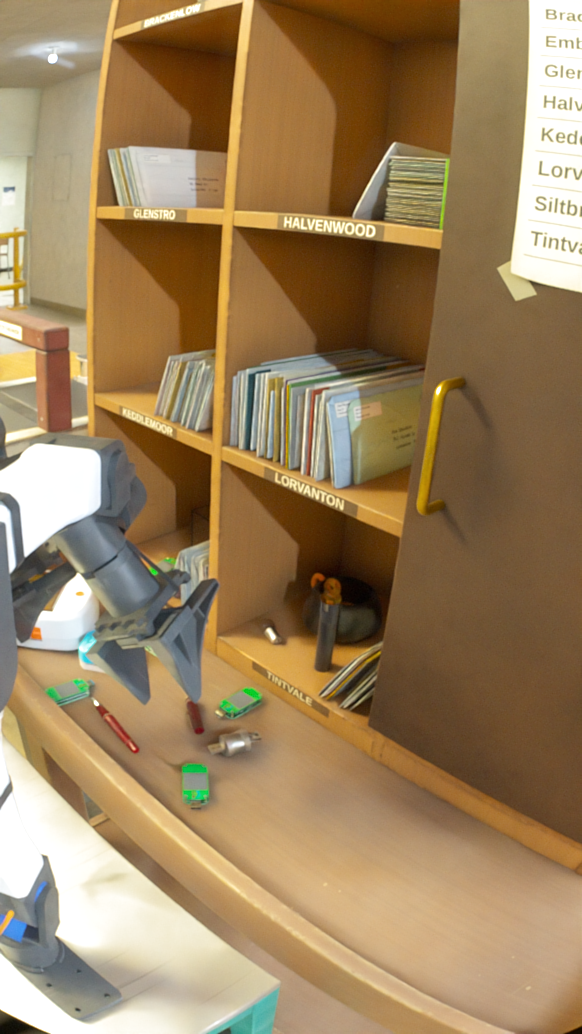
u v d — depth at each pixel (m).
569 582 0.565
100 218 0.949
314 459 0.792
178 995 0.491
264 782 0.781
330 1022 0.889
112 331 1.040
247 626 1.018
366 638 0.990
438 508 0.629
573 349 0.512
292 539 1.042
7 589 0.397
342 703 0.854
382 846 0.696
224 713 0.879
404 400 0.836
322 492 0.771
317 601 0.992
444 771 0.749
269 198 0.783
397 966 0.539
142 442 1.159
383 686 0.750
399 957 0.551
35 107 7.375
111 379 1.070
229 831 0.704
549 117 0.462
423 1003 0.442
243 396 0.840
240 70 0.687
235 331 0.821
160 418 0.960
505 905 0.611
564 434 0.537
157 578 0.683
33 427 1.240
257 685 0.952
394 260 0.938
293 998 0.944
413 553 0.676
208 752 0.821
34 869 0.465
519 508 0.583
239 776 0.787
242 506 0.937
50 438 0.583
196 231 1.084
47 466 0.512
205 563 0.995
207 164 0.961
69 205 7.342
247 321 0.829
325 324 0.933
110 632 0.637
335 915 0.603
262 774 0.793
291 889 0.634
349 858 0.678
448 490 0.629
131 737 0.831
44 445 0.562
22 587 0.721
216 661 0.995
